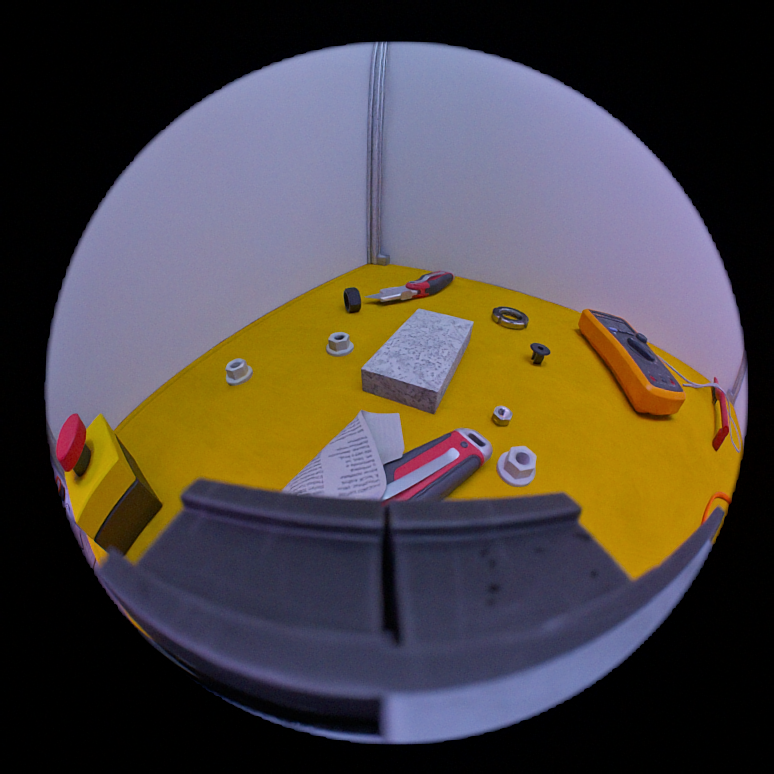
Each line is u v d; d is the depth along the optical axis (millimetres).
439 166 341
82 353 118
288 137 221
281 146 222
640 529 122
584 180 250
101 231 89
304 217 316
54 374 80
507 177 309
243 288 281
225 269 248
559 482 159
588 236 303
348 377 234
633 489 147
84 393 128
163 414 191
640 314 320
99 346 138
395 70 221
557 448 180
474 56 142
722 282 154
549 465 169
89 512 67
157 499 126
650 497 139
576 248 325
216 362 249
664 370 205
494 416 196
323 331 293
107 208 78
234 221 229
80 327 108
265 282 308
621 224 259
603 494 148
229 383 222
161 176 120
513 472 158
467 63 167
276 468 164
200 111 92
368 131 322
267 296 319
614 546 119
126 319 160
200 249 209
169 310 204
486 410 209
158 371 212
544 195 300
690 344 278
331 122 256
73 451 67
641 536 118
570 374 249
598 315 291
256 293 302
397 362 210
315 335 287
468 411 208
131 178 84
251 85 111
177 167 130
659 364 213
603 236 289
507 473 162
